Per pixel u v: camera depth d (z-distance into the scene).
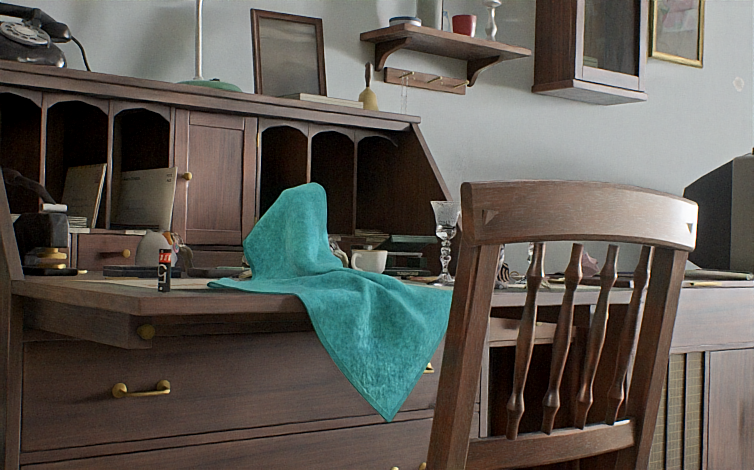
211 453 1.554
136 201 1.876
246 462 1.594
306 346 1.664
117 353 1.455
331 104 1.968
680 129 3.137
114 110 1.727
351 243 2.053
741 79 3.350
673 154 3.115
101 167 1.723
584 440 1.274
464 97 2.549
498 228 1.107
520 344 1.170
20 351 1.366
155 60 2.010
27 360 1.372
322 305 1.188
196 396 1.536
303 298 1.170
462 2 2.540
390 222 2.148
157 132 1.831
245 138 1.891
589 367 1.257
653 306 1.347
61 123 1.874
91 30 1.925
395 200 2.136
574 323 1.687
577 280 1.199
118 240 1.734
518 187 1.120
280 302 1.156
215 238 1.854
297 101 1.916
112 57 1.953
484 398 1.928
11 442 1.360
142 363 1.479
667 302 1.339
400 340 1.257
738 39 3.337
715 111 3.257
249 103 1.855
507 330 2.129
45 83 1.615
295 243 1.338
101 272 1.713
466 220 1.104
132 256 1.750
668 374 2.375
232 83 2.122
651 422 1.371
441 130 2.501
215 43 2.096
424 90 2.463
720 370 2.509
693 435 2.450
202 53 2.077
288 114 1.910
